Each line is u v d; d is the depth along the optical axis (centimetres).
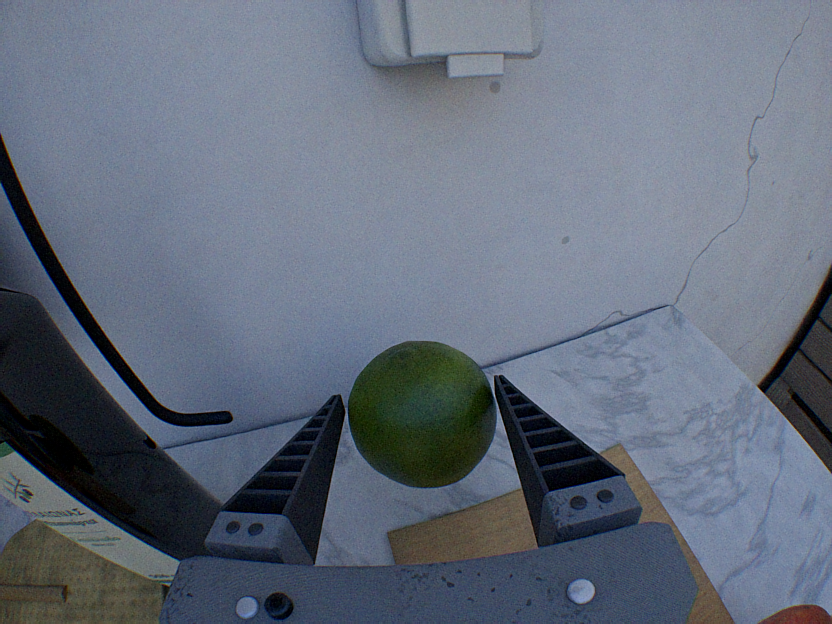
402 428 13.9
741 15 15.4
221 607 5.7
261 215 17.7
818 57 18.4
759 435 20.0
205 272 18.5
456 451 14.2
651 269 29.5
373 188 18.7
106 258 15.8
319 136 16.2
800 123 23.7
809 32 16.4
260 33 12.3
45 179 11.9
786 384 71.7
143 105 12.3
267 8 11.7
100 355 19.0
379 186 18.7
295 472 11.0
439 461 14.2
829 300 55.2
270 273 19.9
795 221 34.6
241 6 11.2
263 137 15.3
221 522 8.6
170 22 10.5
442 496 21.4
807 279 49.6
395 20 10.5
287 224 18.5
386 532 19.8
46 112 10.1
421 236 21.3
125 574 15.7
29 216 9.4
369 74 15.0
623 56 16.9
